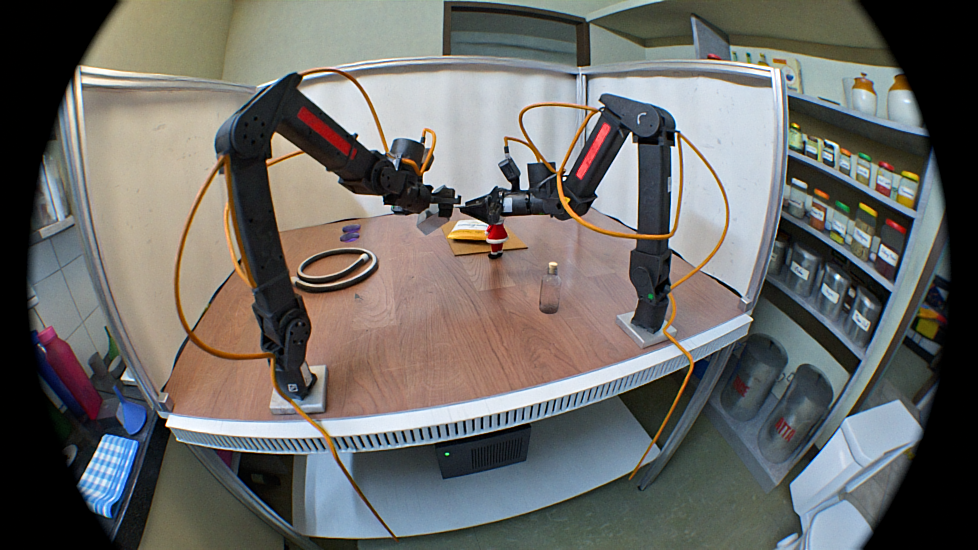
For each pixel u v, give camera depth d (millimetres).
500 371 513
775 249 1032
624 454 1026
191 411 339
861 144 484
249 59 1275
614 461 1004
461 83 1135
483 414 438
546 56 4920
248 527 531
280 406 390
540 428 1176
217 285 729
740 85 542
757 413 1166
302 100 320
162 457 301
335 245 995
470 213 738
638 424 1148
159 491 237
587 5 1660
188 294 546
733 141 640
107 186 196
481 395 467
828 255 847
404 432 414
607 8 1455
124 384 359
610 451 1048
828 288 717
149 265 378
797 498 396
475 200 773
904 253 279
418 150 554
